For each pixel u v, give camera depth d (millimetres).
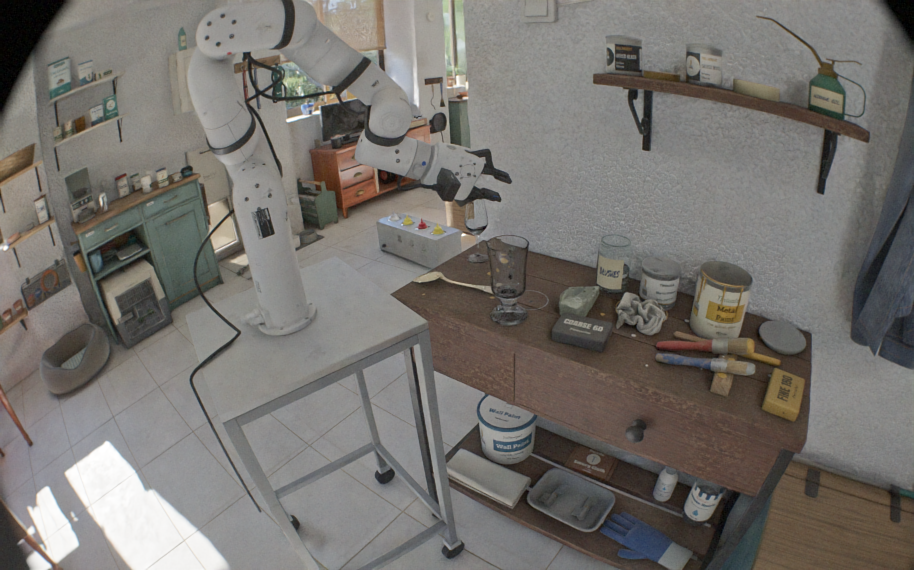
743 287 726
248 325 878
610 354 789
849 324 734
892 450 729
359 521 1406
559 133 981
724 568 1043
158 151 2627
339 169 3651
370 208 4093
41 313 1955
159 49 2299
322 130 3613
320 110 3519
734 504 1063
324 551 1295
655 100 816
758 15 593
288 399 729
